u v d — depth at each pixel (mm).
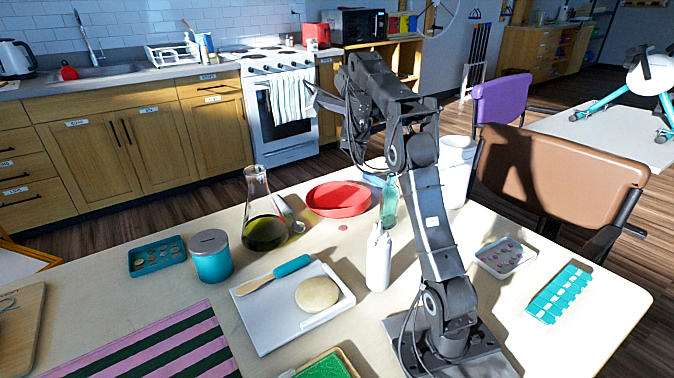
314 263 811
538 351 617
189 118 2313
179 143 2352
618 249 1924
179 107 2247
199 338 656
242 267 824
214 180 2691
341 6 2952
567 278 734
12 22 2038
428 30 3951
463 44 4435
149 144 2245
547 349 620
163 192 2499
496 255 828
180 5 2484
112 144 2122
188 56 2462
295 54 2557
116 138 2076
